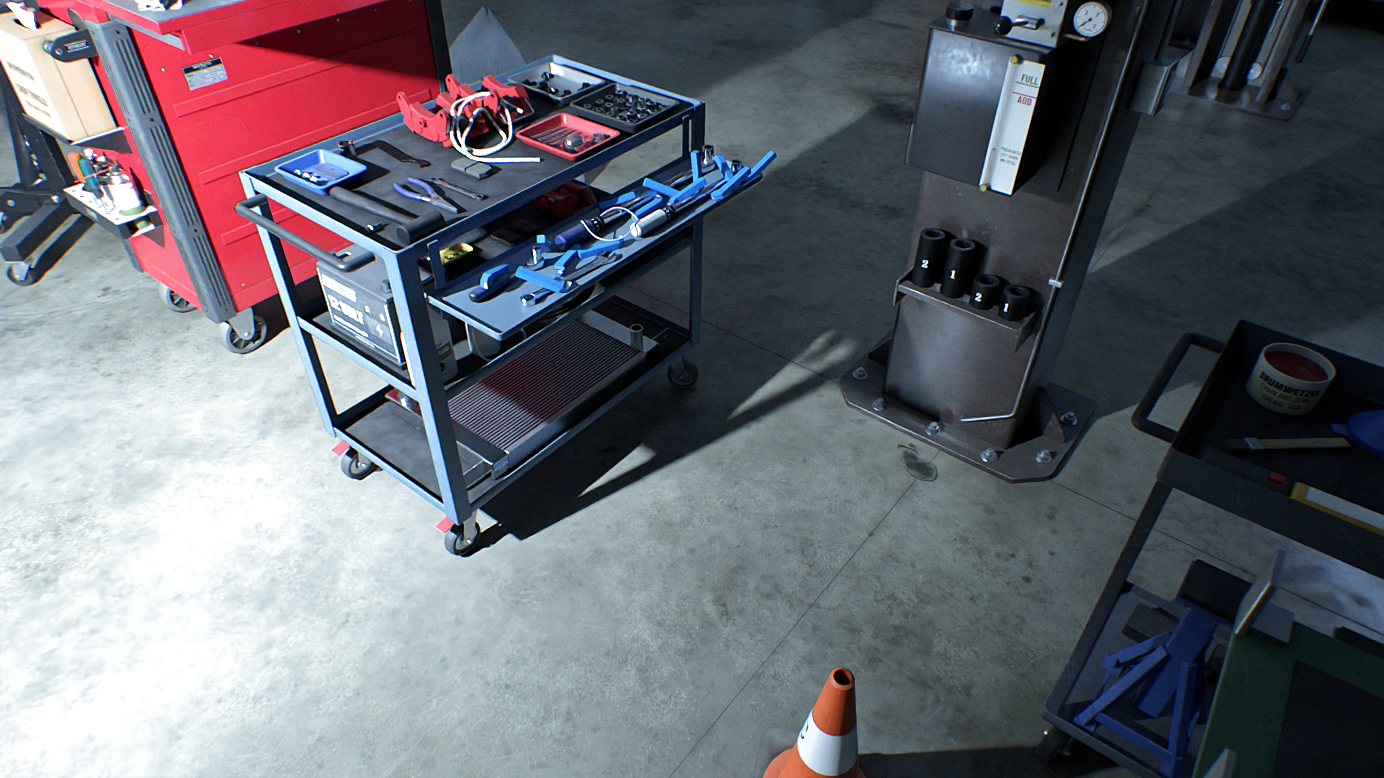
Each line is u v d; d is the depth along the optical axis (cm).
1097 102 197.3
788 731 193.6
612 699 200.3
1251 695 75.8
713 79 490.6
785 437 267.8
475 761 188.8
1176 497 250.7
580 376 253.5
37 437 263.9
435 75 303.9
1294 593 225.3
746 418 274.2
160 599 219.8
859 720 197.1
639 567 229.2
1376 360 300.9
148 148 239.9
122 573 225.8
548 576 226.7
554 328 217.2
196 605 218.5
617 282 230.3
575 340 266.7
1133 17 184.6
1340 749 71.6
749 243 355.3
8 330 304.6
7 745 190.3
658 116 222.1
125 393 279.8
